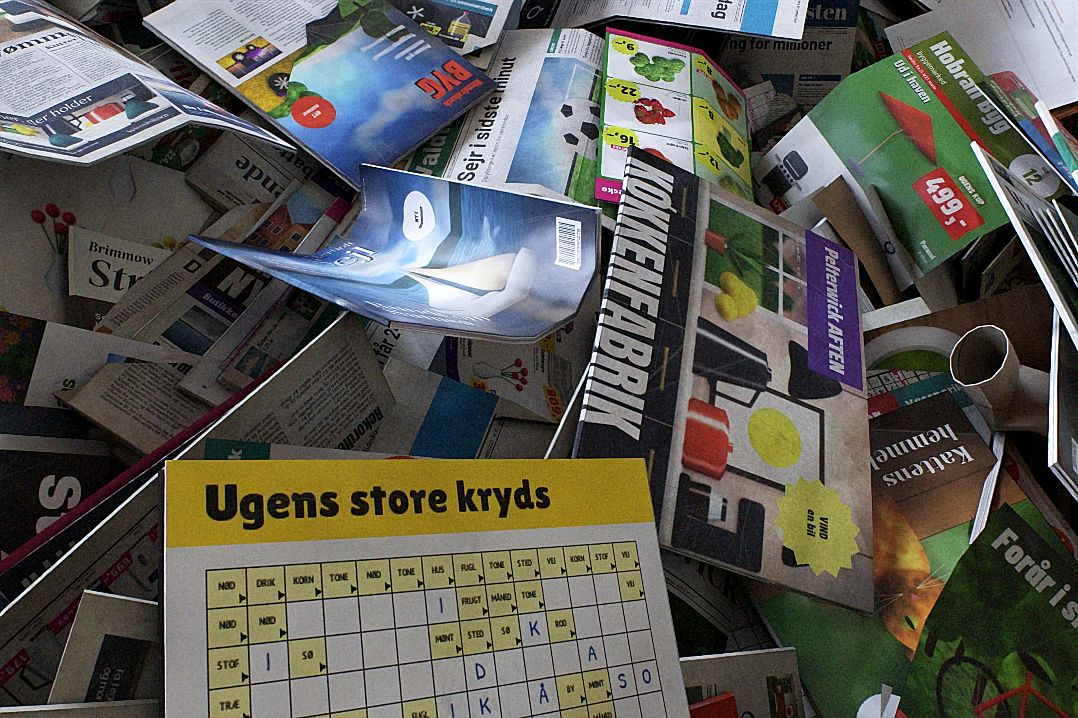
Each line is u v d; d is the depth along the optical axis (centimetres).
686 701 38.0
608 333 50.0
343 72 84.6
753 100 112.8
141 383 59.6
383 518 33.6
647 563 39.7
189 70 87.5
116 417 57.3
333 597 31.5
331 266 66.7
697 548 45.9
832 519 50.0
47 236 65.2
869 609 48.0
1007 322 59.4
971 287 93.9
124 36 95.7
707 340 52.8
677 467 47.7
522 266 58.0
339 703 30.2
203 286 67.8
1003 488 54.2
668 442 48.2
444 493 35.4
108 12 102.7
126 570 41.1
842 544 49.4
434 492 35.2
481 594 34.7
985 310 59.3
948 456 55.7
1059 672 40.6
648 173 58.3
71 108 62.5
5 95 62.9
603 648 36.8
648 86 91.9
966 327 59.8
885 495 54.1
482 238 61.8
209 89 82.5
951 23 117.6
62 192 67.1
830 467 51.9
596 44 94.8
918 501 53.7
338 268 66.2
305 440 48.9
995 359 59.2
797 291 58.6
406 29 89.7
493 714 33.0
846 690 45.8
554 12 107.8
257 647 29.5
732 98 98.7
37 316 62.3
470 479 36.3
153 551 42.2
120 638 29.4
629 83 91.5
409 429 53.9
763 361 53.9
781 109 115.7
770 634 50.3
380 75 85.5
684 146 87.4
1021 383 57.0
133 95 64.2
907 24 120.1
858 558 49.4
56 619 38.7
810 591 47.2
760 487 49.2
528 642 35.0
